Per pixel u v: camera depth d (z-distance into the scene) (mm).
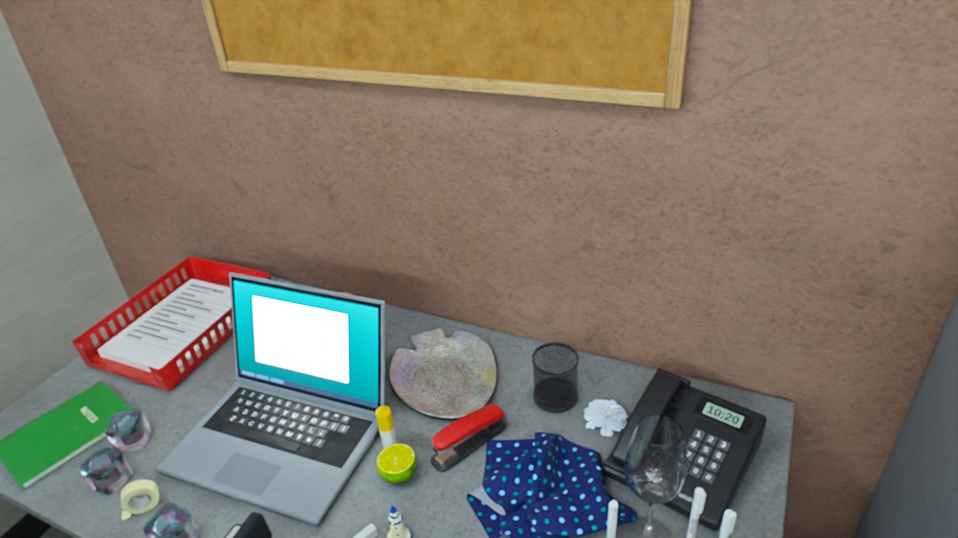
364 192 1330
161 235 1736
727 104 930
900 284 958
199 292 1528
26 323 1724
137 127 1538
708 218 1036
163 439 1172
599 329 1254
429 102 1147
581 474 1029
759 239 1017
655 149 1013
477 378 1246
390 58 1117
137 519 1031
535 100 1057
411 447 1117
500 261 1271
